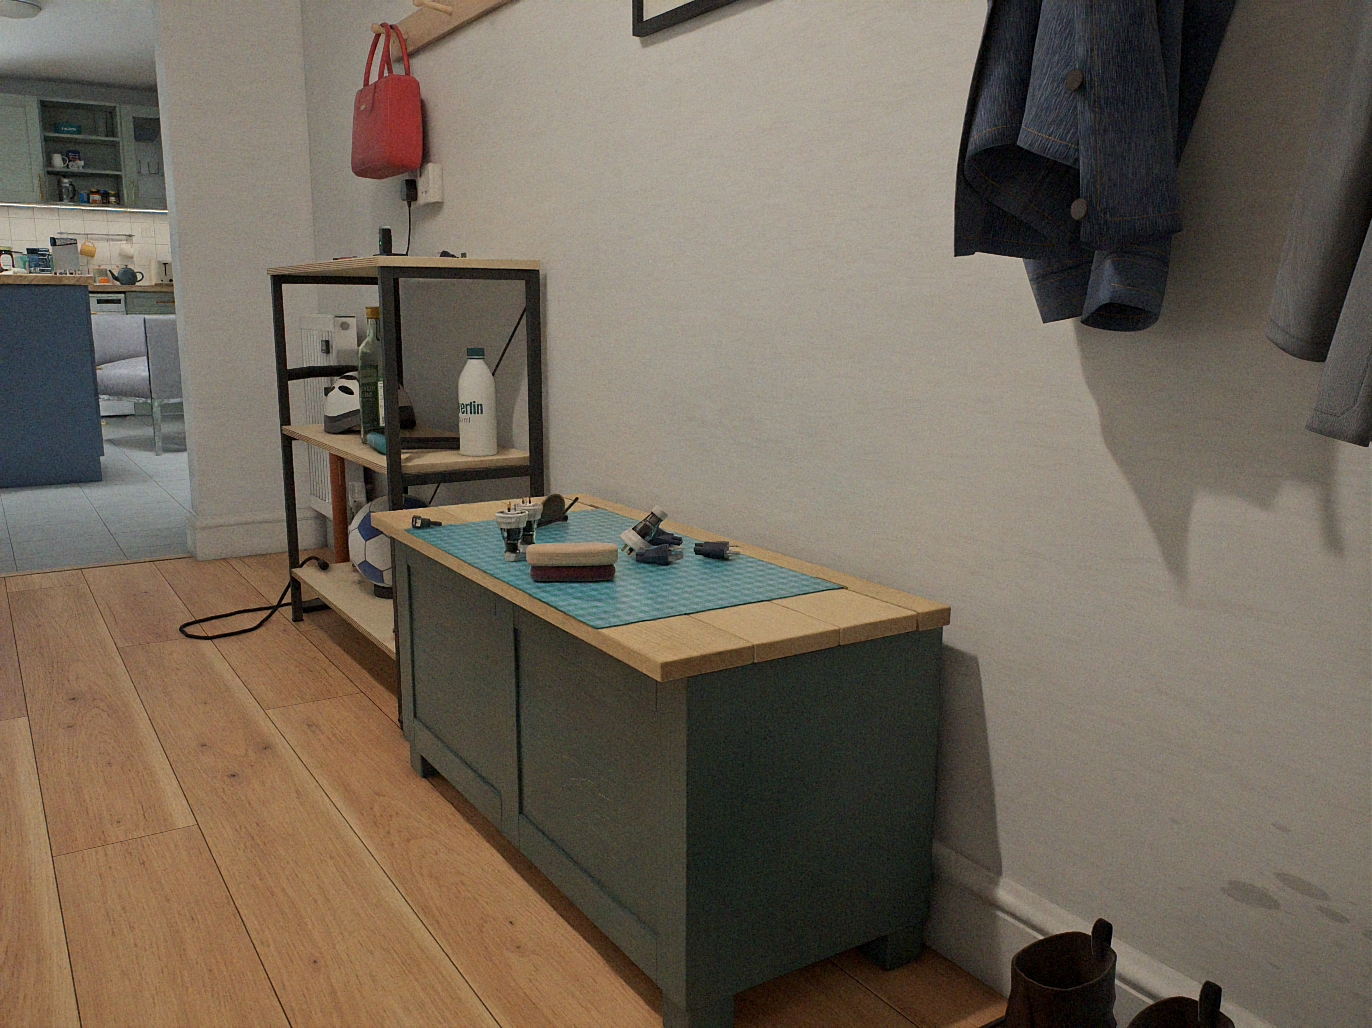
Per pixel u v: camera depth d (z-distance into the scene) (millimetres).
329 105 3296
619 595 1341
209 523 3528
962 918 1369
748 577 1433
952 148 1285
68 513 4313
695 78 1704
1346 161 775
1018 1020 1044
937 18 1285
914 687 1310
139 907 1510
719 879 1196
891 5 1344
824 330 1507
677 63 1741
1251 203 997
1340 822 985
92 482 5055
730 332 1692
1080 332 1163
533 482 2240
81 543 3780
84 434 5022
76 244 5105
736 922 1219
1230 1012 1085
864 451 1464
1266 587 1021
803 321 1543
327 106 3314
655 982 1251
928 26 1298
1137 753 1155
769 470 1643
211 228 3412
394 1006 1300
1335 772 984
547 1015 1285
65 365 4940
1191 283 1053
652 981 1350
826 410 1520
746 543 1645
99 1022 1269
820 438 1537
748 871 1216
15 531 3972
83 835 1713
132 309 7834
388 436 2064
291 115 3483
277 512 3644
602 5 1916
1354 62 776
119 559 3548
